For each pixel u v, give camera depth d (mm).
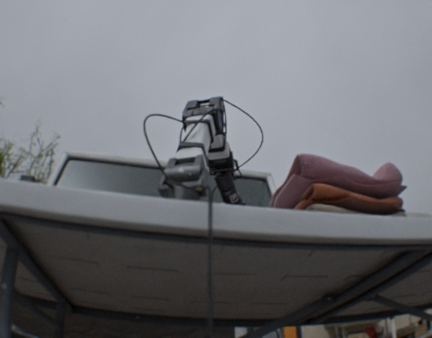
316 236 480
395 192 719
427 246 536
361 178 693
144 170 3099
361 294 834
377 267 686
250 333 732
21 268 702
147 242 532
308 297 861
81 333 972
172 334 1040
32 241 555
